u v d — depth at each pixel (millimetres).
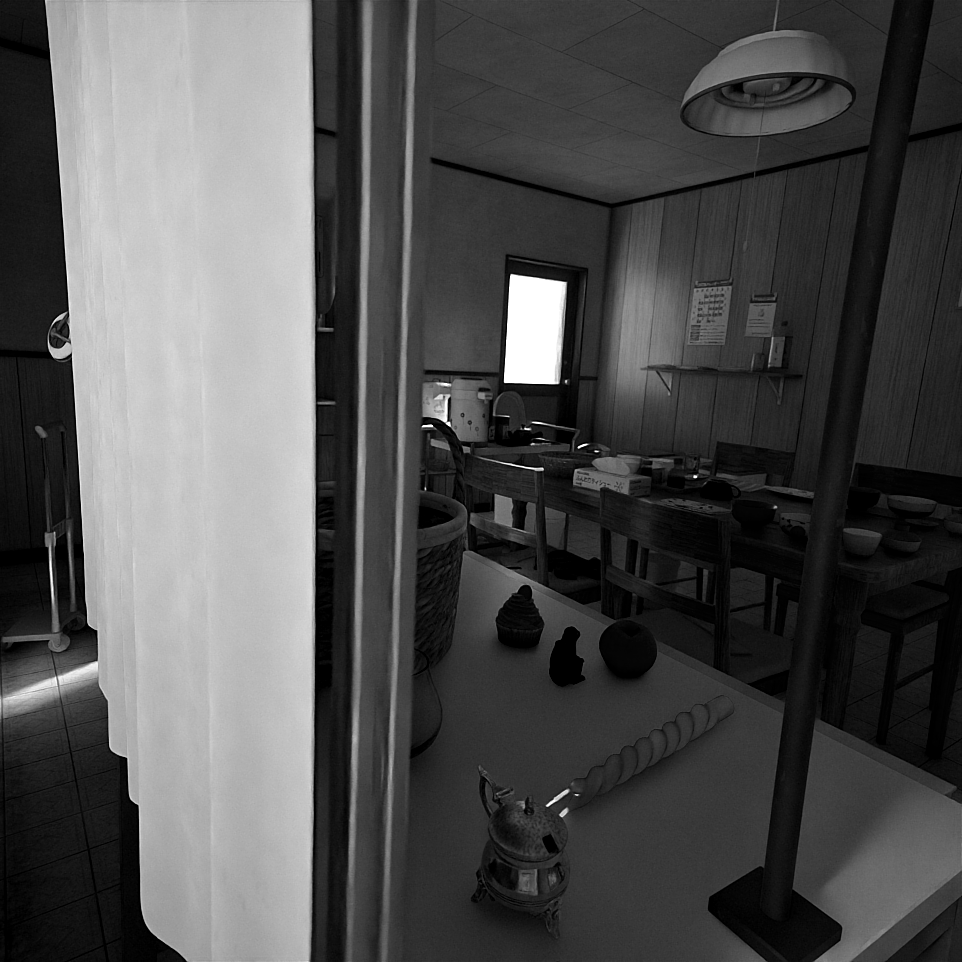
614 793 588
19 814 1674
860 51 2778
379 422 189
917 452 3749
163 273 334
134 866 1063
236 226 215
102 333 545
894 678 2143
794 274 4245
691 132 3744
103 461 568
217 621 250
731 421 4664
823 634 414
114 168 456
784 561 1746
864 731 2260
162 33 301
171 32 295
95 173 522
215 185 218
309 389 193
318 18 2707
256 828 253
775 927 445
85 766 1864
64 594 3098
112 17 340
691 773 624
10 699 2191
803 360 4229
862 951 449
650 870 502
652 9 2512
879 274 376
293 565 217
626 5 2493
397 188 184
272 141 198
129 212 351
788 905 449
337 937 228
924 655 2919
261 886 256
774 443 4418
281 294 204
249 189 209
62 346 1183
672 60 2904
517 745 652
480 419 3111
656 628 1842
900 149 364
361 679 201
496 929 444
